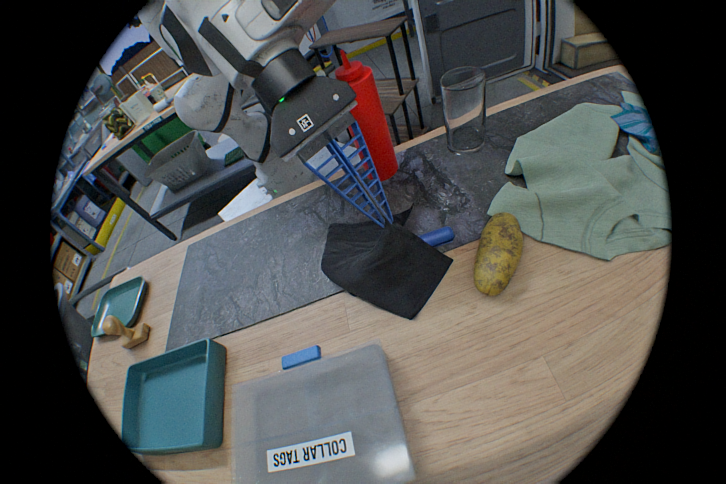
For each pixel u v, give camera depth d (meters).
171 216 2.471
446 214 0.360
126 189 3.193
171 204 1.963
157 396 0.334
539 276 0.277
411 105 2.194
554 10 1.592
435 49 1.762
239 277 0.418
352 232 0.390
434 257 0.323
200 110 0.528
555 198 0.292
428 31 1.668
